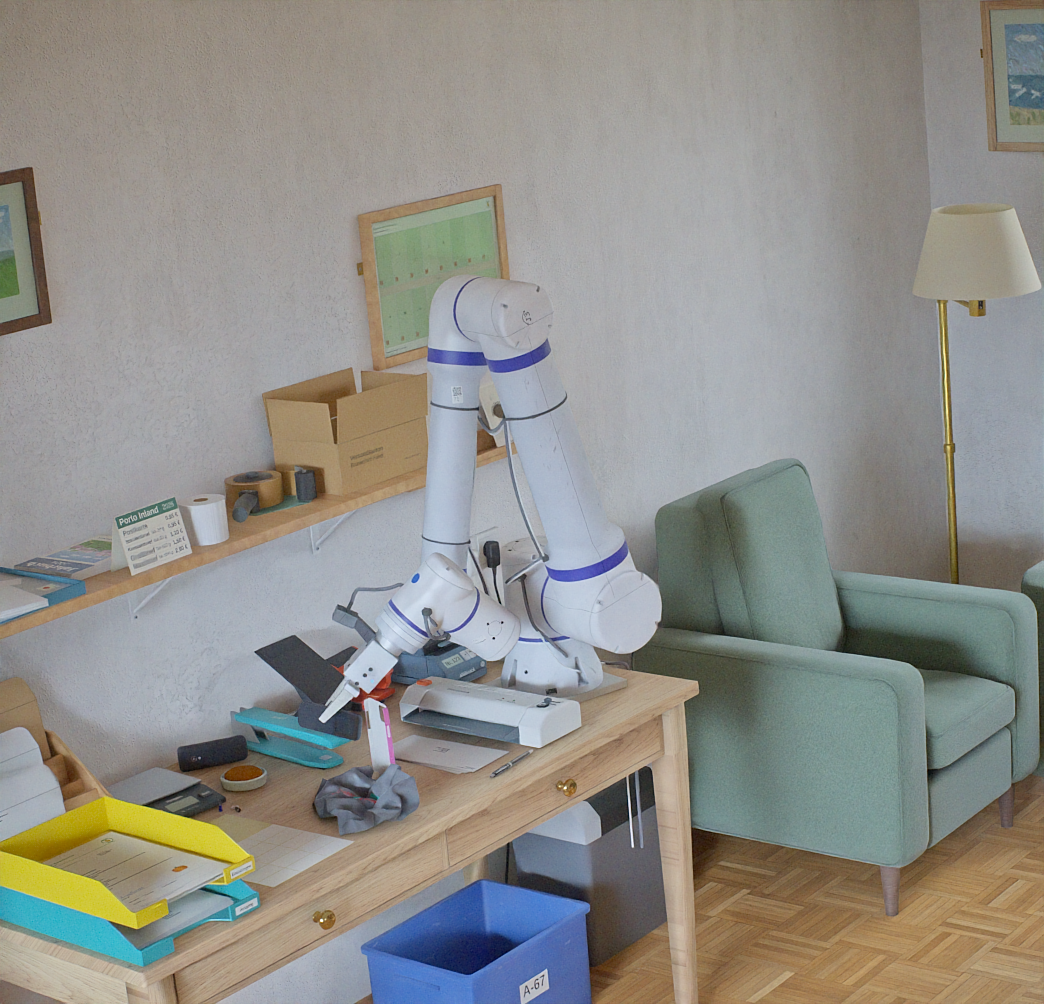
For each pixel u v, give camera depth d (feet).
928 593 17.819
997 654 17.465
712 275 18.371
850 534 20.434
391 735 13.428
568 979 15.413
